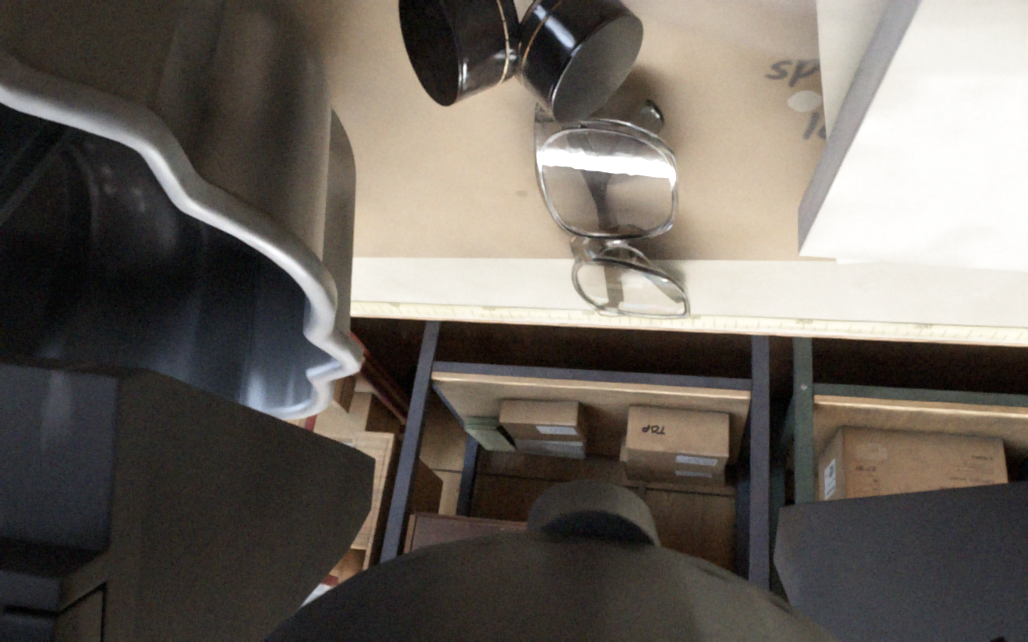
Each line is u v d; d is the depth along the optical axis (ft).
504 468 8.888
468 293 1.297
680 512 8.325
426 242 1.157
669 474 7.931
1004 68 0.546
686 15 0.713
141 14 0.480
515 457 8.918
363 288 1.334
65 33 0.454
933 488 6.477
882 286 1.098
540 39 0.651
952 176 0.656
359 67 0.835
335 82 0.862
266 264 0.976
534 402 7.272
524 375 6.981
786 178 0.906
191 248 1.072
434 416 9.316
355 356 0.712
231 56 0.573
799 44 0.726
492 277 1.234
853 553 0.386
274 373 0.923
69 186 1.077
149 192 1.067
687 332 7.270
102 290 1.080
